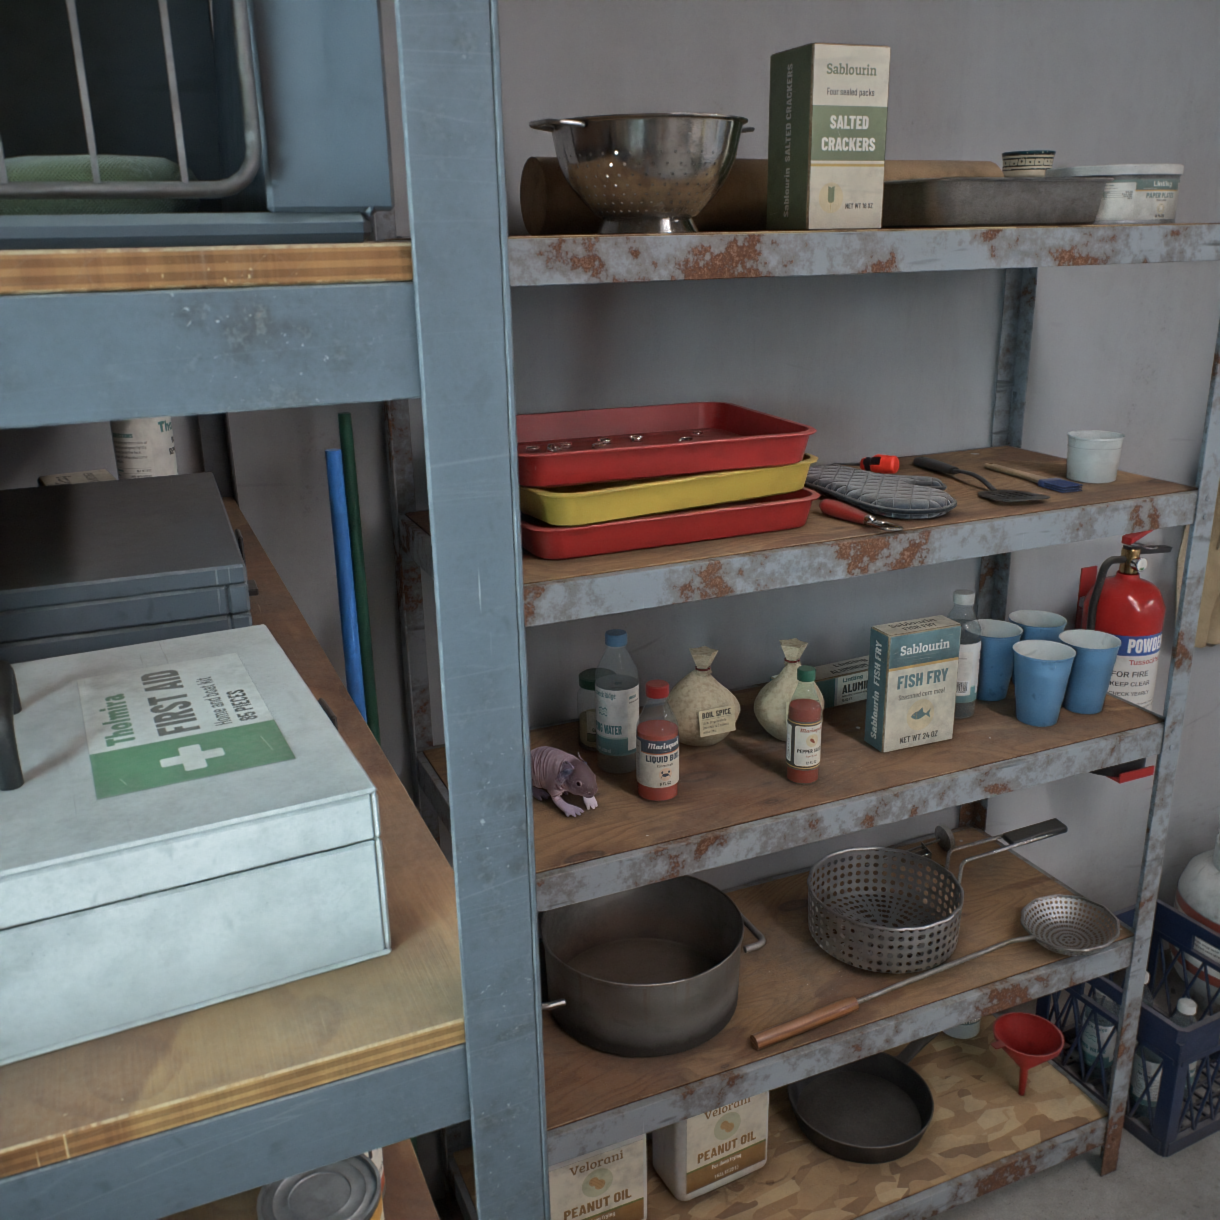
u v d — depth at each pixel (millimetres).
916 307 1959
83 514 942
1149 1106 2154
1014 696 1951
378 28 441
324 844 526
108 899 488
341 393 414
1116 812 2541
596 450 1376
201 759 562
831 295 1886
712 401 1852
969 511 1615
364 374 415
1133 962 1962
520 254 1202
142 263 377
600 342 1747
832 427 1958
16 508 968
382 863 543
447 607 449
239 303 391
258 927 523
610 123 1265
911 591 2129
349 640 1265
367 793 529
